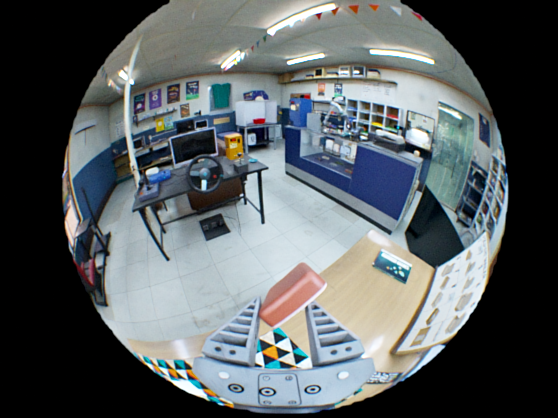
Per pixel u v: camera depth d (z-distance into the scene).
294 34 1.632
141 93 2.507
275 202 2.342
